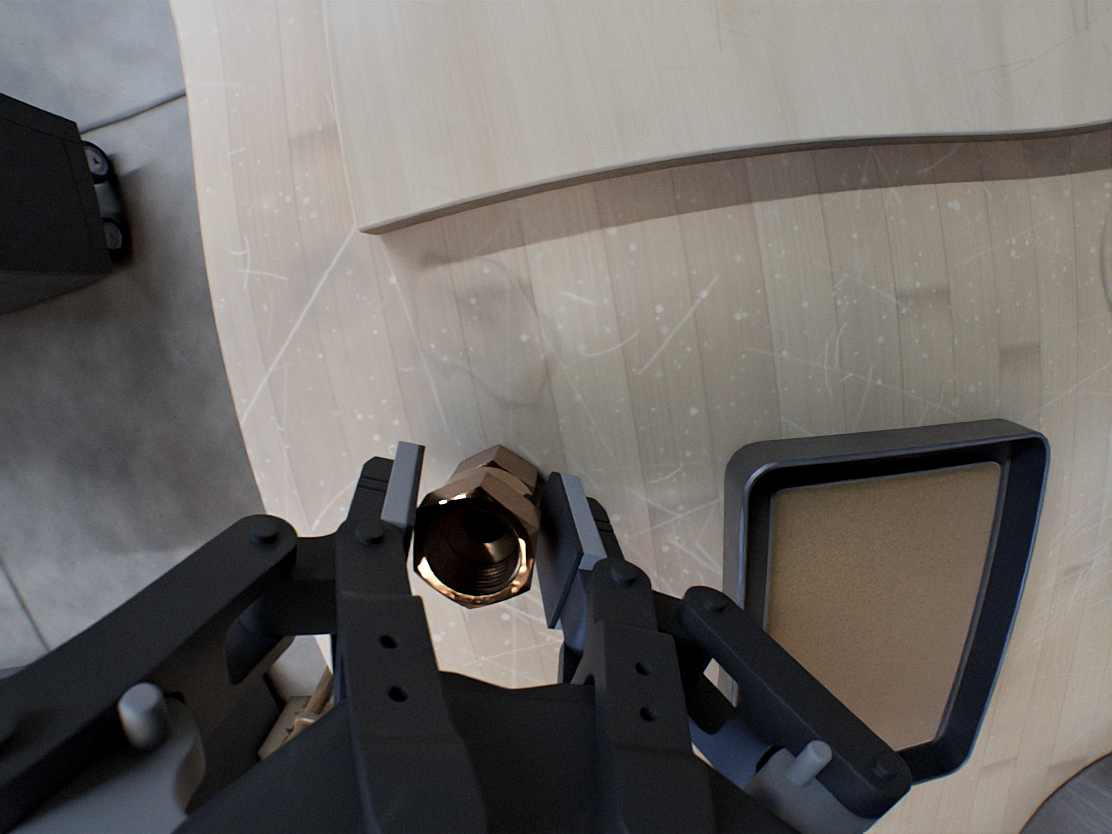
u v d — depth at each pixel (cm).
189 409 111.6
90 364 108.3
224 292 14.9
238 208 14.3
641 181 14.5
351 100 12.4
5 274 70.6
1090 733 20.2
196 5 12.7
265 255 14.7
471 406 15.8
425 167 12.9
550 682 18.1
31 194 74.0
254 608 8.4
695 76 12.5
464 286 15.1
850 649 16.7
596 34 12.2
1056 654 18.9
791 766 7.9
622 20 12.1
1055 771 20.7
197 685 6.4
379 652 6.7
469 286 15.1
